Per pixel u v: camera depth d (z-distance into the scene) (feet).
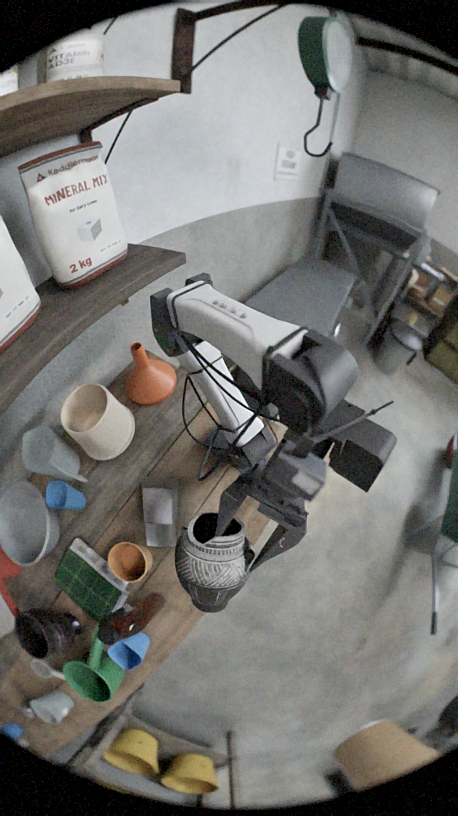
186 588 0.744
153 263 1.049
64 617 0.843
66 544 1.318
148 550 1.409
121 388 2.127
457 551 3.404
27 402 1.341
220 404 1.277
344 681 2.004
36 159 0.325
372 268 6.795
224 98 0.827
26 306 0.708
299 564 3.609
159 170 1.159
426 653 1.962
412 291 6.029
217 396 1.257
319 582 3.404
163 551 1.425
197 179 1.509
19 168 0.293
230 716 1.558
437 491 4.328
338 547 3.773
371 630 2.698
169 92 0.297
